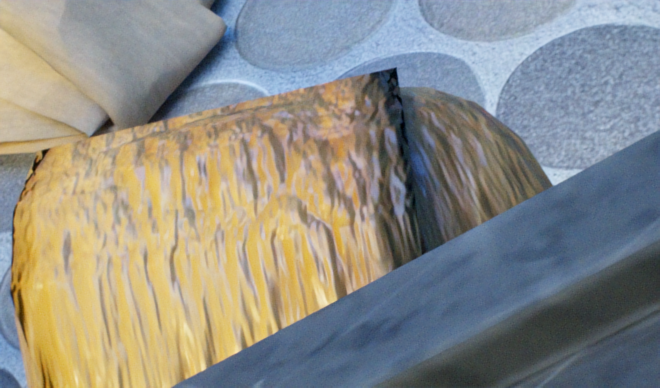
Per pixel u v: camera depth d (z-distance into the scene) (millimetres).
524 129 451
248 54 522
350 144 118
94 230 122
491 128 123
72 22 508
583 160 435
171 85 515
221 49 530
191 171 121
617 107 441
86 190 125
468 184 120
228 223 118
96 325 120
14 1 512
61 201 125
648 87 440
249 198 118
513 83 463
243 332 116
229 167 120
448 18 491
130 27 511
